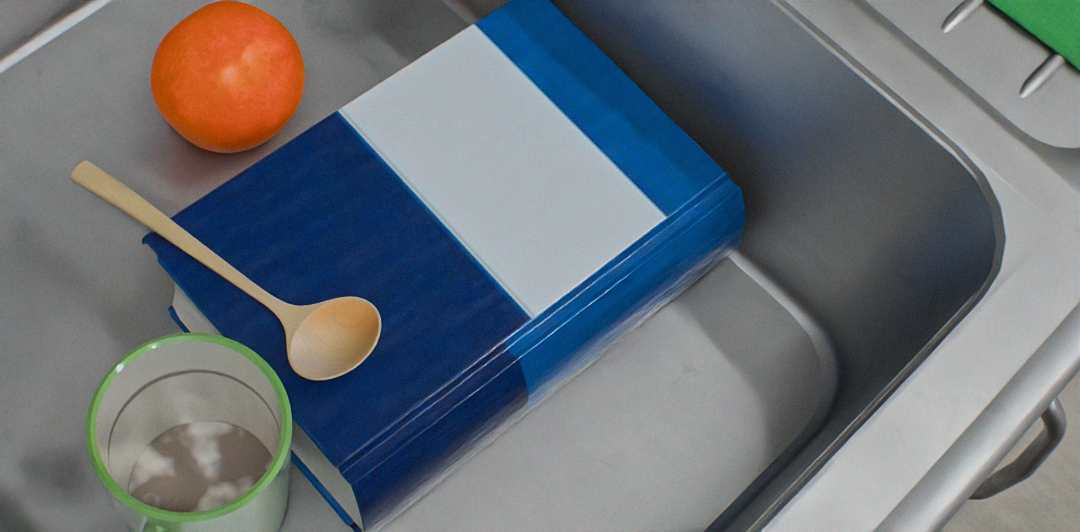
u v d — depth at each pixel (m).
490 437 0.672
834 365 0.738
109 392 0.594
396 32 0.799
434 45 0.799
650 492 0.697
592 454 0.702
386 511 0.642
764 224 0.735
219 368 0.626
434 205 0.681
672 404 0.719
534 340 0.660
